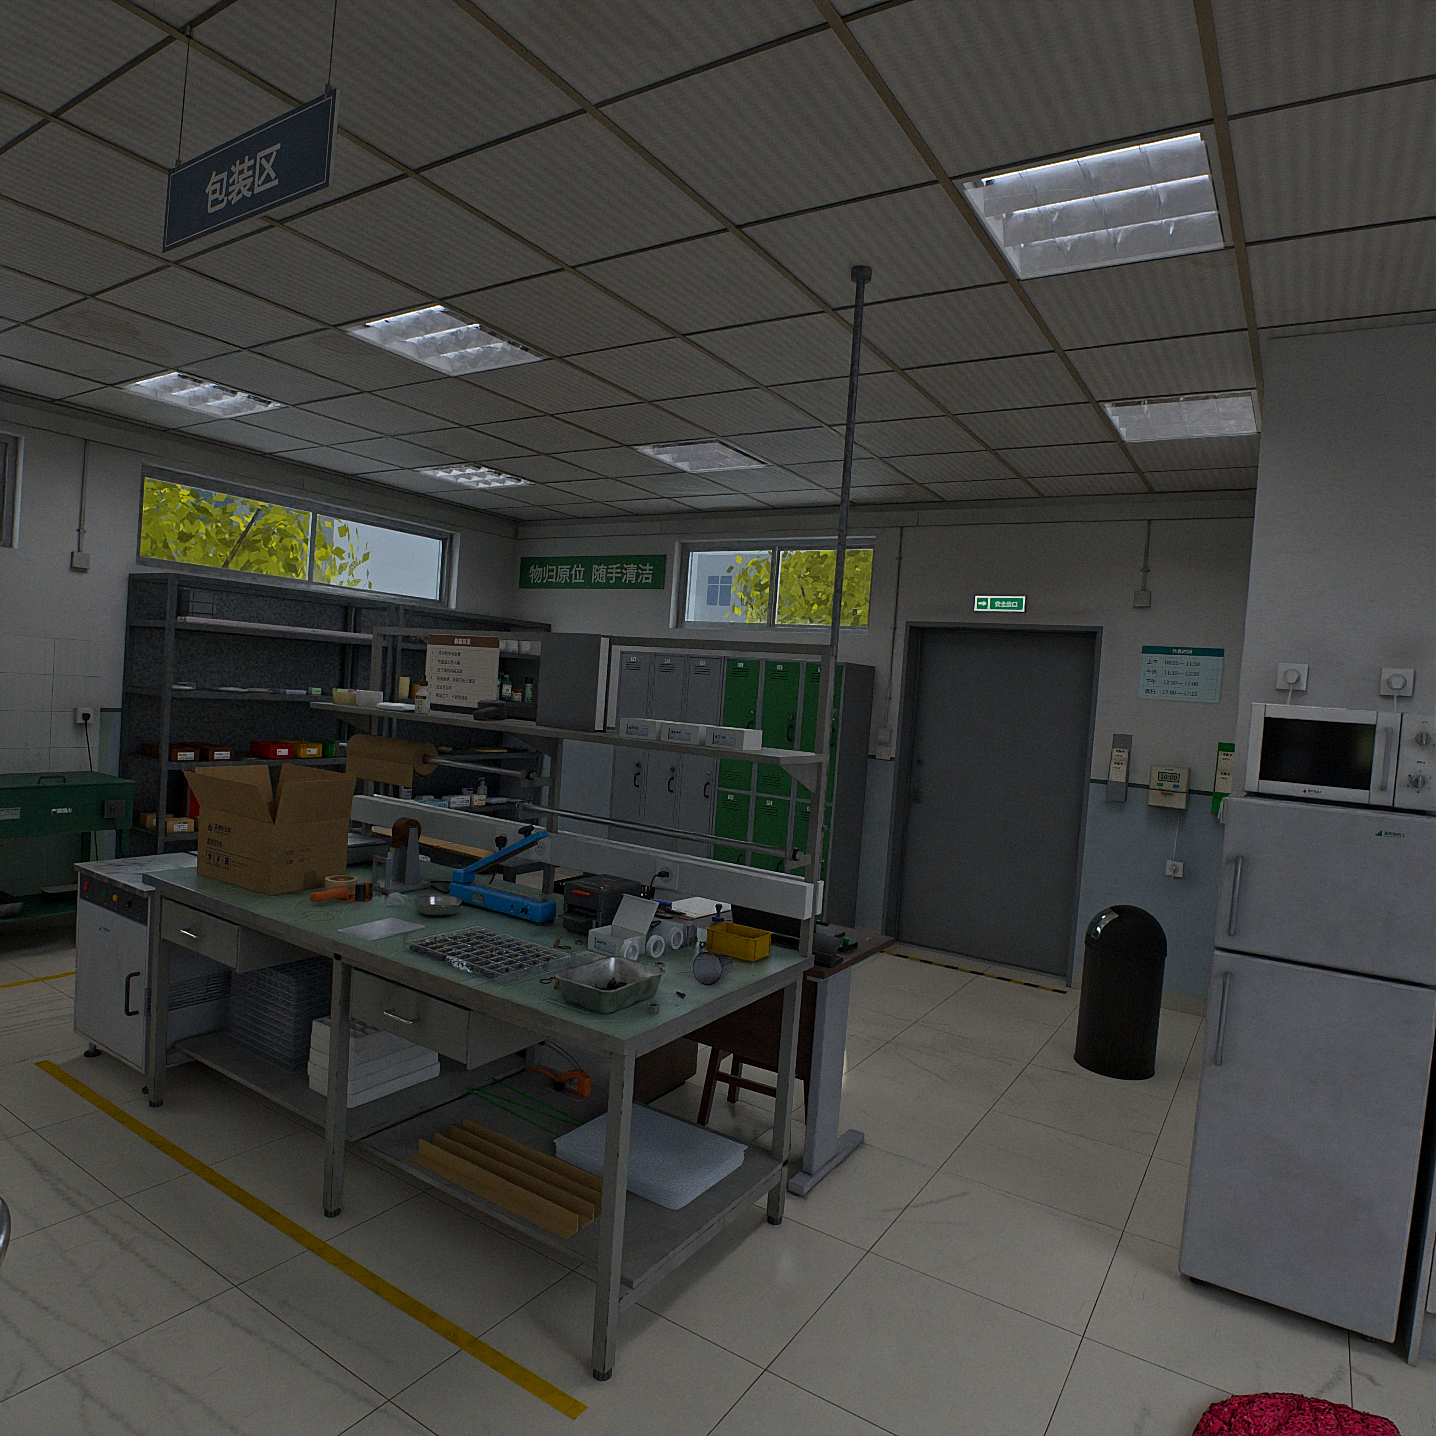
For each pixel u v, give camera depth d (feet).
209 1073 11.361
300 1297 7.461
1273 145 6.421
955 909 19.522
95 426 16.419
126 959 10.760
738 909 10.604
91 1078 10.935
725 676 20.134
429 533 23.474
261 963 9.602
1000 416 13.179
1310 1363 7.451
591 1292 7.843
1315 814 7.853
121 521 17.082
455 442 17.003
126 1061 10.760
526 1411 6.473
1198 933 16.457
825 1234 8.963
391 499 21.892
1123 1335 7.712
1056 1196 9.946
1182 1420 6.765
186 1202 8.624
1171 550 16.762
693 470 17.966
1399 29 5.187
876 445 15.205
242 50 6.202
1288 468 9.616
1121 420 13.186
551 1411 6.492
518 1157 8.479
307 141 5.179
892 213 7.828
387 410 15.129
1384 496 9.158
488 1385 6.690
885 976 17.585
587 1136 8.946
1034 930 18.641
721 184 7.576
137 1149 9.467
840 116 6.537
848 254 8.630
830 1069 9.966
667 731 9.172
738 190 7.651
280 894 9.842
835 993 9.910
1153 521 16.929
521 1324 7.375
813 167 7.216
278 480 19.470
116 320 11.633
